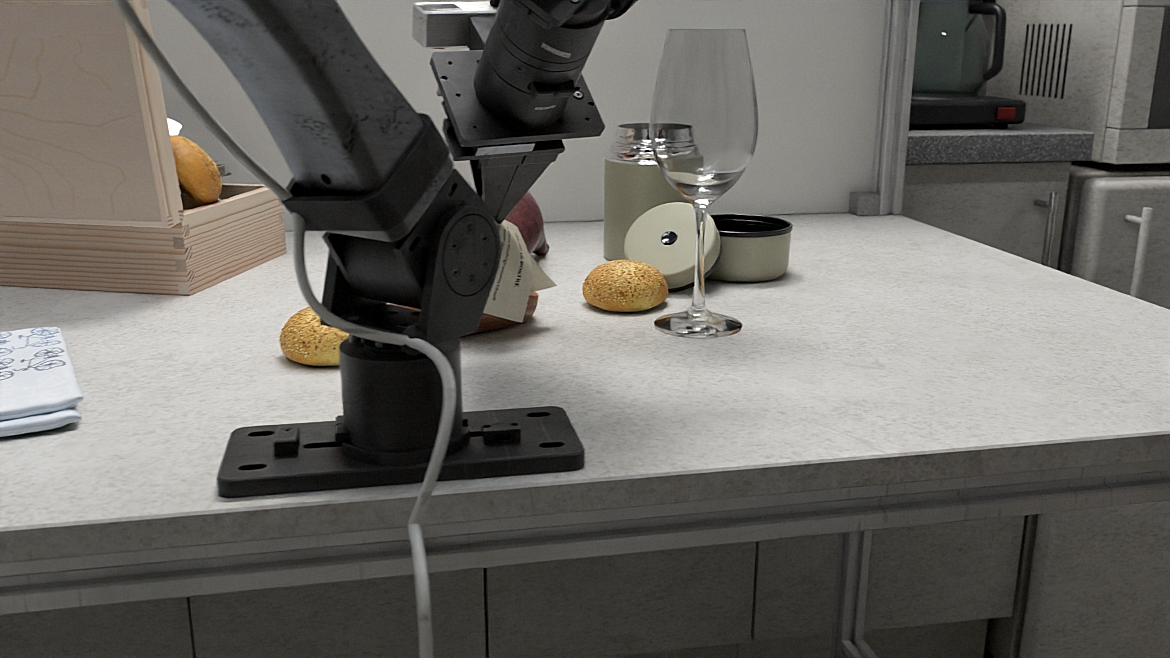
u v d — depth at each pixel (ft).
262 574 1.773
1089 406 2.173
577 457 1.842
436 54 2.230
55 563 1.695
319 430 1.936
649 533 1.907
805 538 5.108
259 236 3.409
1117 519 5.197
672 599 5.074
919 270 3.383
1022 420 2.094
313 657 4.829
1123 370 2.403
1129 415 2.124
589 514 1.869
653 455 1.916
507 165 2.292
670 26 4.070
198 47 3.747
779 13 4.143
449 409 1.528
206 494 1.750
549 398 2.207
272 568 1.777
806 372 2.380
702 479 1.859
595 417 2.101
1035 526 5.379
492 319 2.651
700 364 2.433
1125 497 2.104
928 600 5.334
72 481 1.798
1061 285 3.194
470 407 2.154
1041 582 5.278
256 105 1.596
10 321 2.762
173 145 3.050
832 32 4.208
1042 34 5.314
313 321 2.389
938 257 3.576
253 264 3.381
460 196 1.771
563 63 2.057
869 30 4.238
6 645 4.561
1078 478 2.070
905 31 4.190
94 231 3.026
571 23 1.977
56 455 1.906
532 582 4.918
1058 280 3.257
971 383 2.311
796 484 1.901
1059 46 5.181
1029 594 5.387
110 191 2.893
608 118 4.118
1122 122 4.772
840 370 2.395
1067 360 2.473
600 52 4.042
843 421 2.085
